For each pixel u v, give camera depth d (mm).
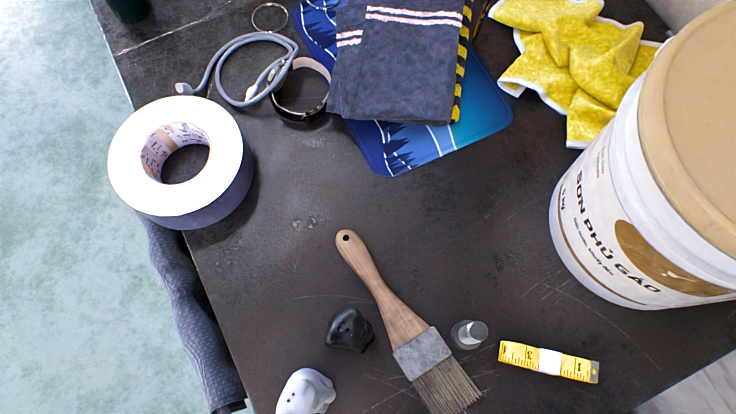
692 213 298
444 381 463
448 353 469
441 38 555
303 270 513
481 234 523
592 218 421
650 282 403
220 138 509
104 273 1353
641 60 586
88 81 1558
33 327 1307
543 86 556
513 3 609
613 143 365
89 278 1349
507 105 571
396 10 579
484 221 527
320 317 497
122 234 1389
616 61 541
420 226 527
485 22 613
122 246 1377
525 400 468
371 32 569
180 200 487
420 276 509
